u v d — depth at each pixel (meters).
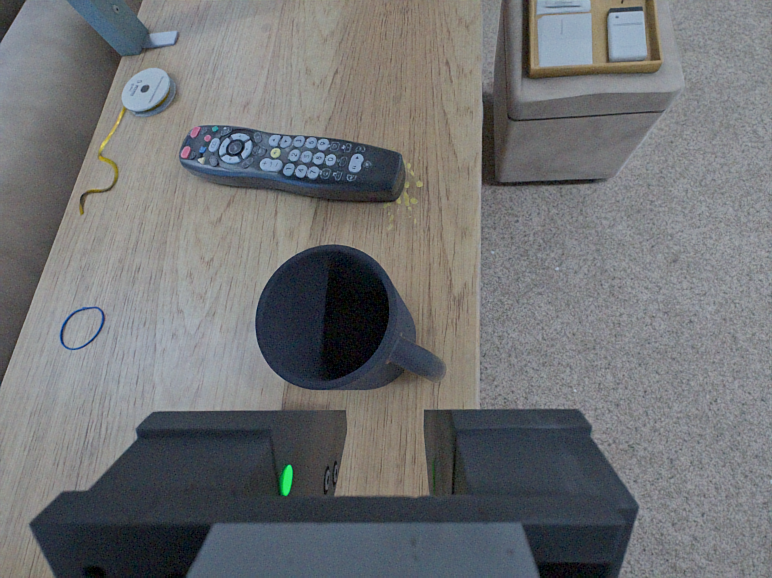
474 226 0.297
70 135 0.404
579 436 0.064
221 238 0.334
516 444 0.062
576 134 0.862
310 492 0.092
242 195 0.345
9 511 0.290
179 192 0.358
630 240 1.014
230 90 0.388
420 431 0.258
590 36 0.772
